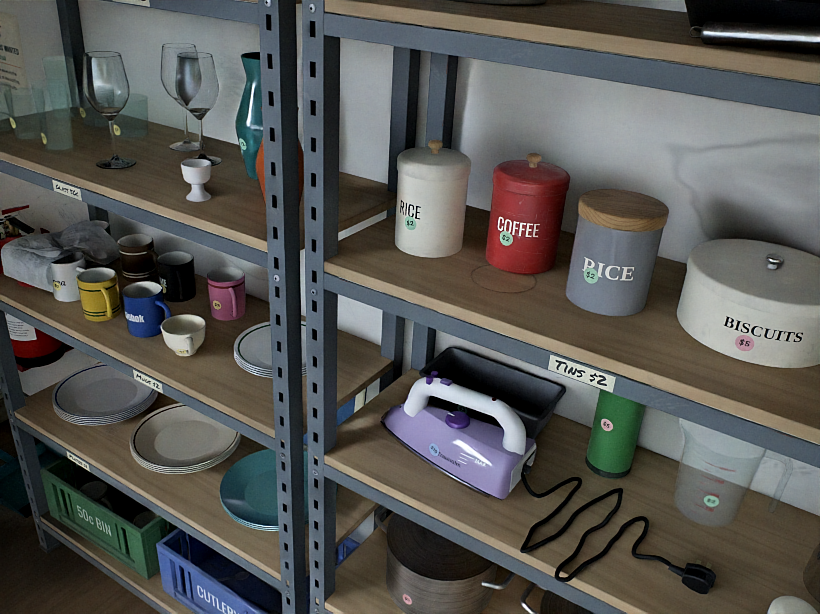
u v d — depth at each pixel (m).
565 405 1.379
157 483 1.682
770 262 0.917
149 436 1.788
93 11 1.690
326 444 1.246
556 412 1.396
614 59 0.749
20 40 1.882
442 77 1.225
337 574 1.480
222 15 1.011
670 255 1.163
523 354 0.947
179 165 1.439
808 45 0.673
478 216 1.282
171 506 1.620
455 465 1.201
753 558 1.094
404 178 1.076
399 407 1.287
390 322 1.493
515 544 1.094
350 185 1.389
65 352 2.365
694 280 0.927
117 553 1.921
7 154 1.448
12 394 1.866
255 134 1.325
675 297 1.041
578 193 1.209
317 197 1.040
